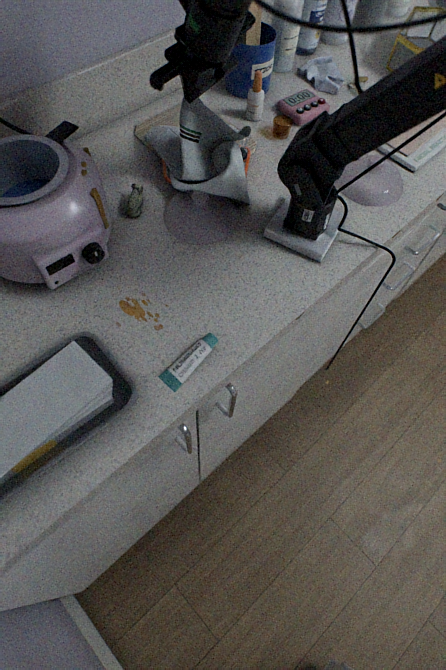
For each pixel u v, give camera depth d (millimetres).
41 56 593
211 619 1122
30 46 574
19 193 560
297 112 736
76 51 623
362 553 1213
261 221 635
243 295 570
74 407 454
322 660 1086
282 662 1081
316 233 594
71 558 712
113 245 602
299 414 1407
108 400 464
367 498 1286
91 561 858
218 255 601
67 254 515
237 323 548
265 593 1156
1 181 549
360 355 1521
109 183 661
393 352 1532
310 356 1030
